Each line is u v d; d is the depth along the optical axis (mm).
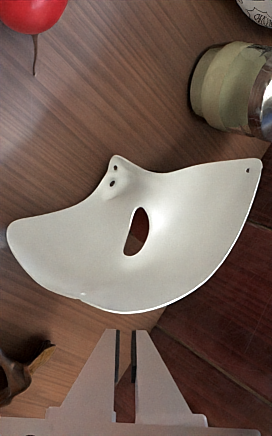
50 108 371
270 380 472
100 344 241
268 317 483
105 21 358
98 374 221
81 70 368
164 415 197
